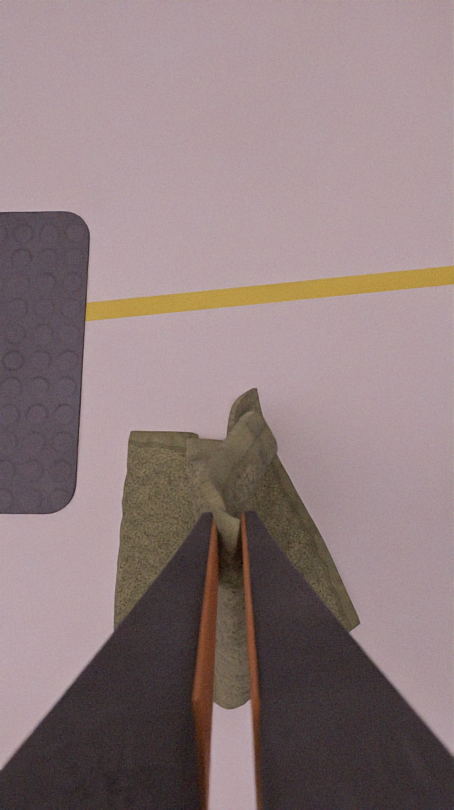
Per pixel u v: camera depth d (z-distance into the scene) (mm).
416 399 408
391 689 78
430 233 432
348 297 425
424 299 422
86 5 483
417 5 471
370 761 64
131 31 476
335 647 89
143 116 461
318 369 415
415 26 467
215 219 441
